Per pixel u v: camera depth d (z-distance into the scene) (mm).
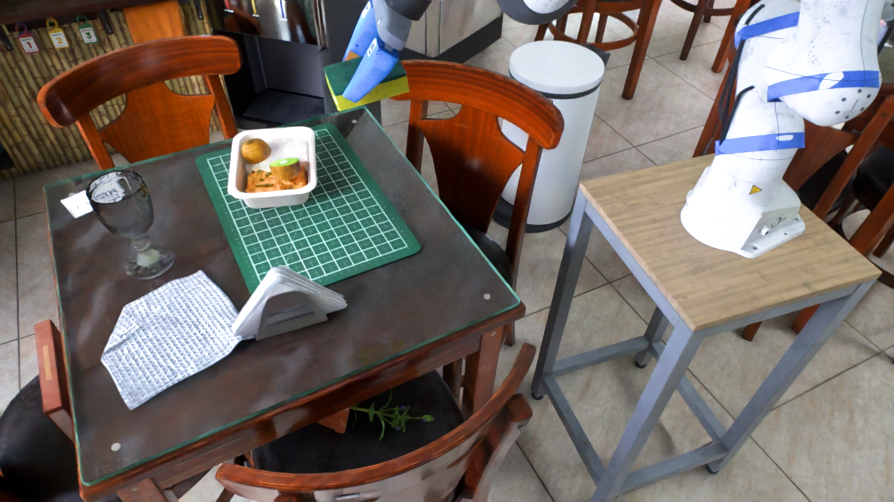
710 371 1851
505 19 3515
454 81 1377
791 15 869
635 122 2797
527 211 1457
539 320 1972
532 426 1706
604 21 3111
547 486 1587
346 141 1292
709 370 1854
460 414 1194
